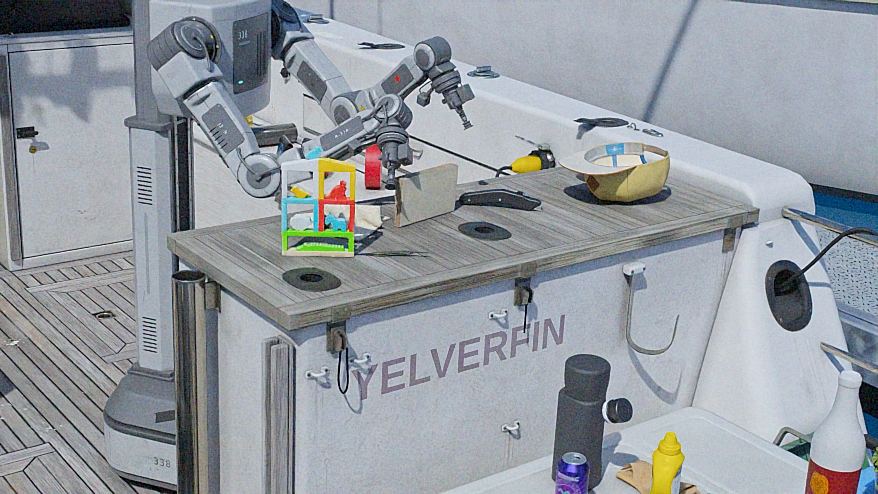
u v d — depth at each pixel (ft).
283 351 7.181
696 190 9.818
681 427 8.837
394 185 8.313
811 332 9.638
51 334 13.128
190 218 10.191
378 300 7.424
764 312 9.391
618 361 9.034
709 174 9.871
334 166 7.790
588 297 8.631
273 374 7.196
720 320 9.542
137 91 9.634
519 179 9.878
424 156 13.172
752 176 9.804
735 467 8.329
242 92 9.377
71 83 14.528
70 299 14.055
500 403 8.406
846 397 6.314
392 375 7.733
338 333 7.346
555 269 8.346
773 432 9.240
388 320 7.583
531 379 8.523
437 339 7.878
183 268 8.279
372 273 7.744
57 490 10.231
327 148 8.593
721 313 9.539
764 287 9.441
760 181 9.716
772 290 9.451
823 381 9.603
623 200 9.311
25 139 14.392
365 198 12.915
